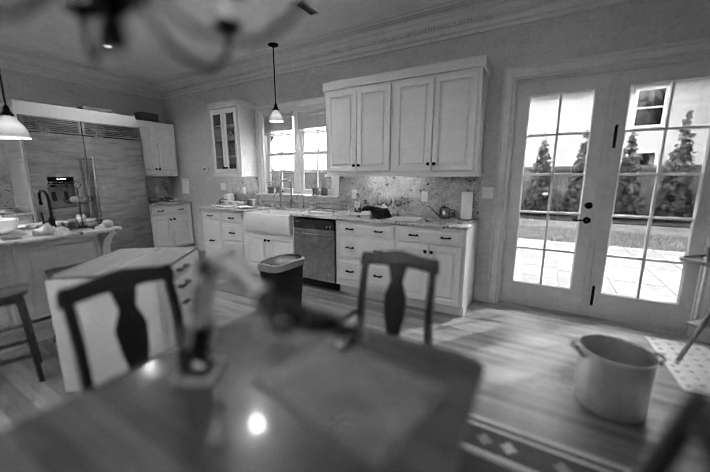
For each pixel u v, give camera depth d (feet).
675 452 2.045
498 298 11.534
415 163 11.032
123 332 4.351
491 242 11.151
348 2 9.982
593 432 5.731
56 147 13.740
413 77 10.643
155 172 18.429
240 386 3.139
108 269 6.849
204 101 17.565
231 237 15.112
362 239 11.508
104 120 15.411
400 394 3.005
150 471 2.240
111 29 1.608
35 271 8.751
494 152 10.726
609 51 8.875
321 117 13.965
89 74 16.153
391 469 2.251
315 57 13.412
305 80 14.047
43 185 13.491
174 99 18.854
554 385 7.011
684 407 2.029
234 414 2.772
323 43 12.922
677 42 8.143
